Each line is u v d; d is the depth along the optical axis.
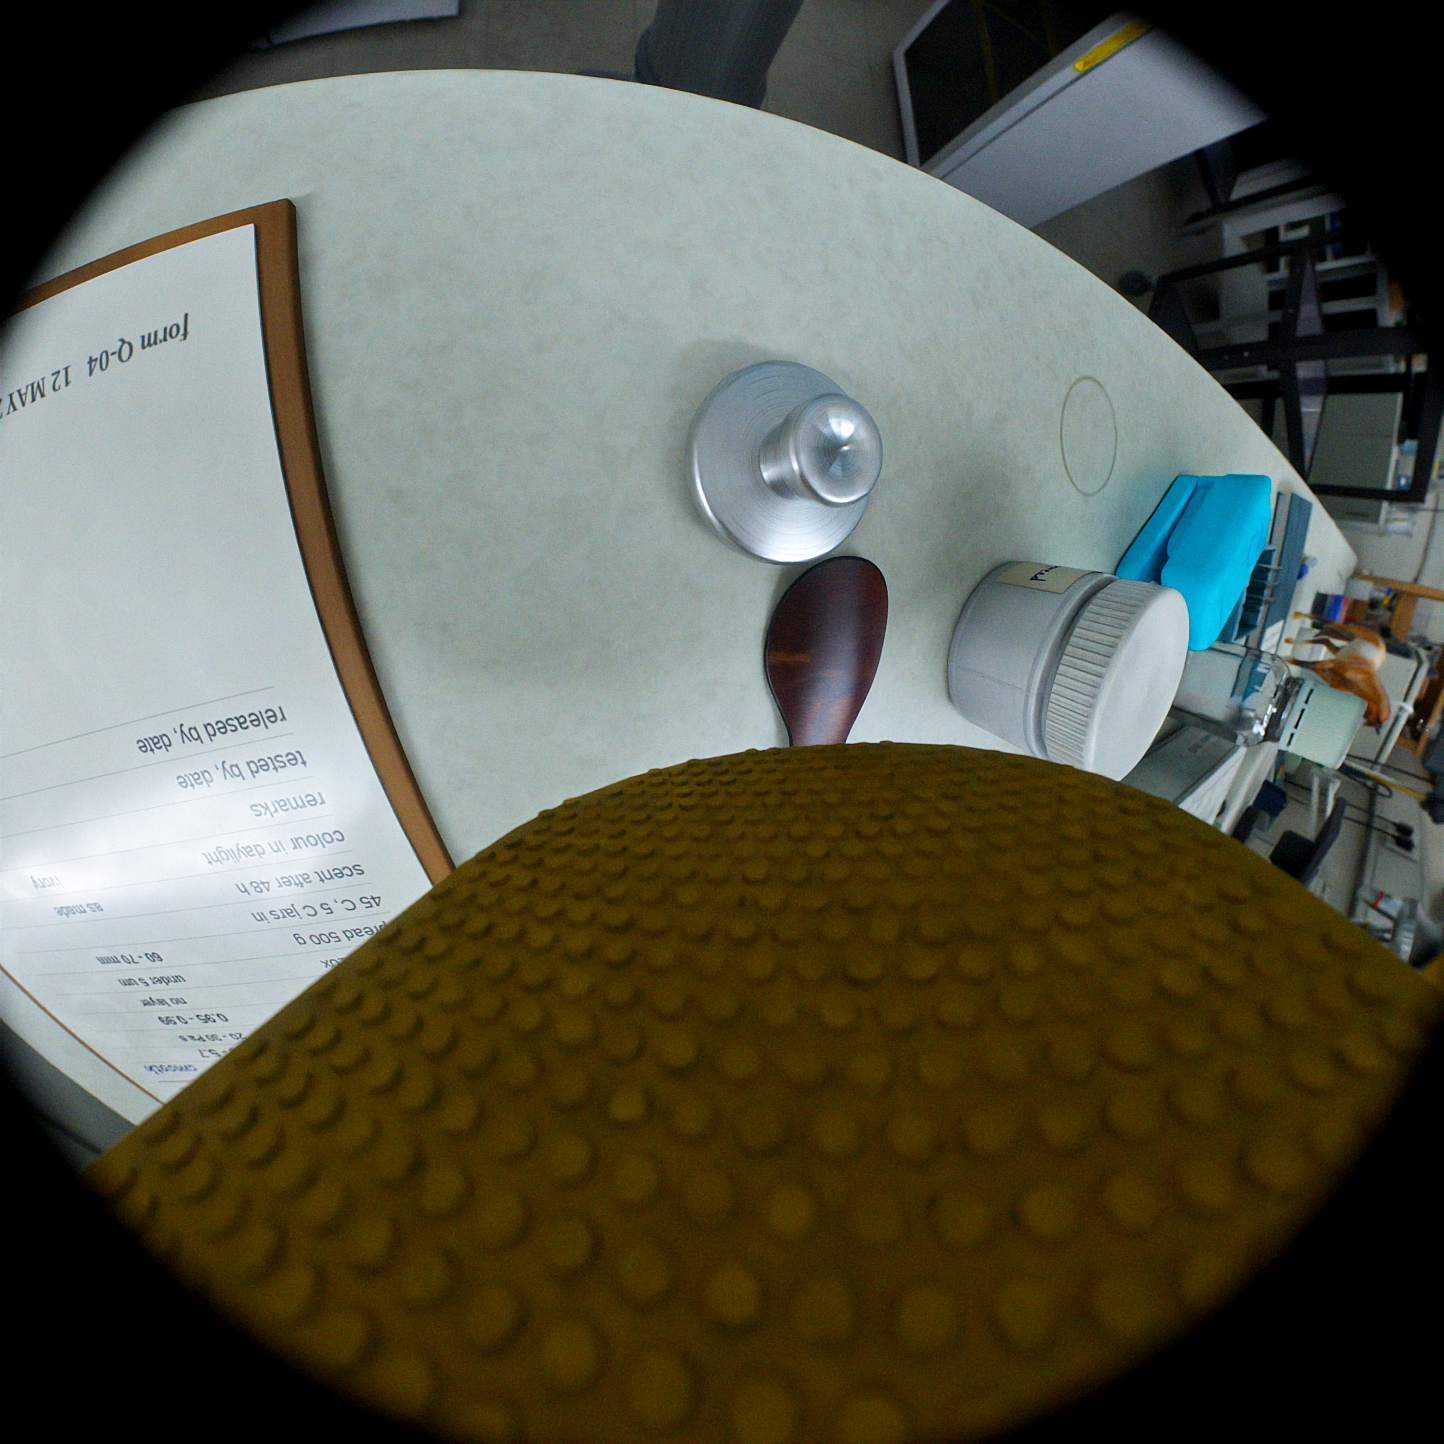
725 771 0.073
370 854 0.094
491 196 0.058
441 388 0.071
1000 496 0.124
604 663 0.103
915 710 0.143
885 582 0.114
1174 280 0.905
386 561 0.079
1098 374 0.120
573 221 0.065
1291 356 0.583
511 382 0.075
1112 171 0.531
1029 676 0.108
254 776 0.078
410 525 0.078
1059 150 0.524
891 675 0.134
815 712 0.120
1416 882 0.382
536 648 0.097
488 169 0.055
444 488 0.078
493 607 0.090
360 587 0.079
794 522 0.094
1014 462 0.121
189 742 0.069
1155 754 0.224
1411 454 1.132
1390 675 0.528
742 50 0.218
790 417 0.070
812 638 0.112
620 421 0.085
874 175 0.076
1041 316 0.105
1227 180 0.814
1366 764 0.592
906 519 0.116
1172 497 0.153
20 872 0.054
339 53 0.318
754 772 0.072
